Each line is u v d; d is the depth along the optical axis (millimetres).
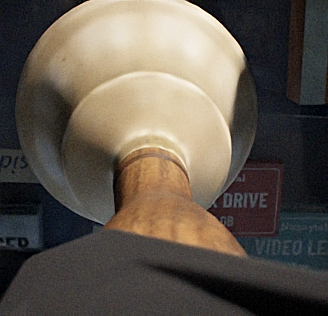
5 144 564
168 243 55
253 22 552
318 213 582
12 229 553
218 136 142
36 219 552
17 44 539
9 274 389
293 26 543
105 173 137
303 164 598
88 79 152
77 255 62
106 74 147
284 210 584
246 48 559
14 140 564
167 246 54
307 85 528
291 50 552
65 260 62
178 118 137
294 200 608
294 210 585
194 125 139
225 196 384
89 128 138
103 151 136
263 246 587
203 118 140
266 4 548
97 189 141
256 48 559
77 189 144
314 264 598
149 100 137
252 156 590
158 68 144
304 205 601
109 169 136
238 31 553
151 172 109
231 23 551
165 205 79
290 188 604
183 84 140
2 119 557
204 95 142
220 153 144
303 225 584
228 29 552
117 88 137
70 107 149
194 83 144
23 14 532
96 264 57
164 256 52
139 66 145
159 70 142
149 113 136
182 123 137
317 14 511
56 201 585
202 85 150
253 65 564
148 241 57
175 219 73
